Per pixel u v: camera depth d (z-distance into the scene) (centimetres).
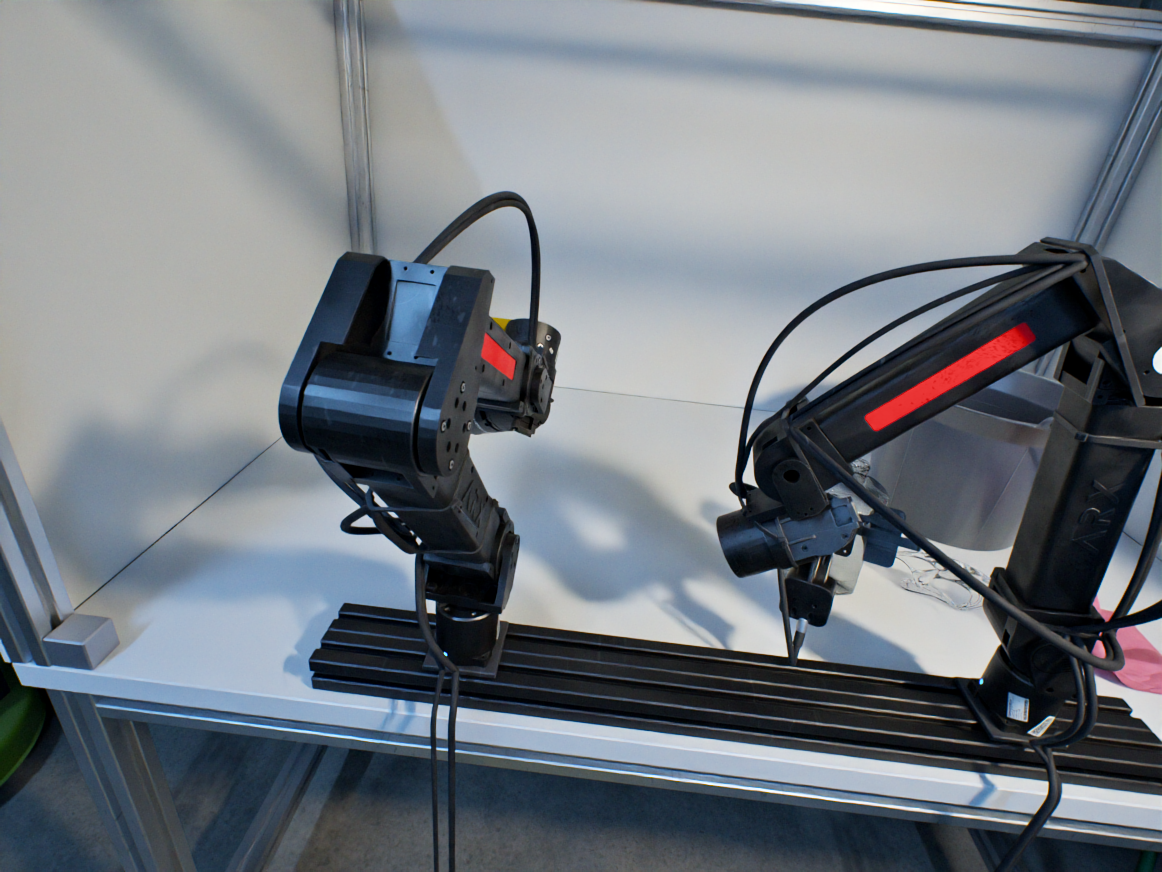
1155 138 101.8
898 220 113.9
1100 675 68.7
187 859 78.6
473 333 31.7
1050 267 37.8
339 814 127.8
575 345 129.3
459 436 32.2
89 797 126.1
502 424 62.7
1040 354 41.6
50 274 55.9
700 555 82.1
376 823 126.9
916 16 96.9
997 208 111.8
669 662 59.1
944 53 101.9
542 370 55.1
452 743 51.7
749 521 52.9
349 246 118.6
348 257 33.0
